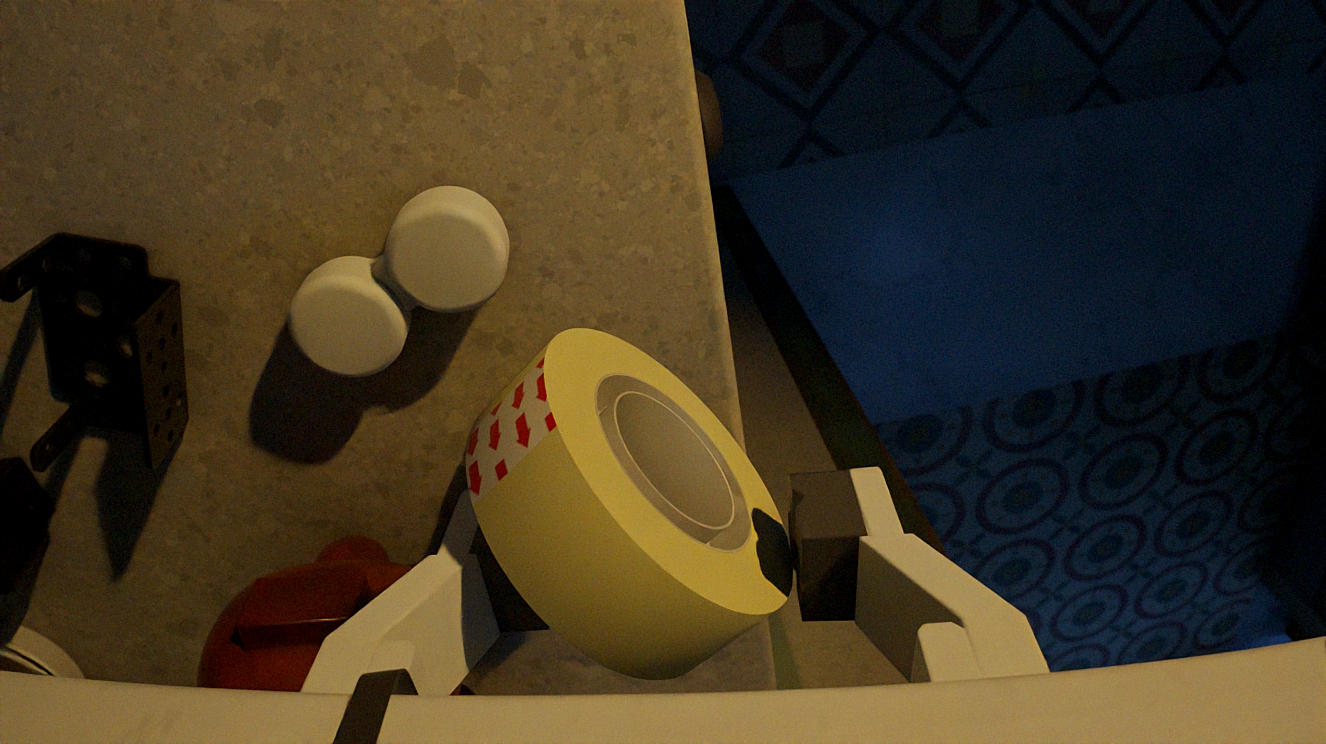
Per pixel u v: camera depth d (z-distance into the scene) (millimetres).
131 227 173
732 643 266
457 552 113
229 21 152
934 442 1228
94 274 176
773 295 710
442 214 162
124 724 80
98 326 183
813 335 640
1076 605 1490
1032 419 1222
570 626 101
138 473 209
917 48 907
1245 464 1333
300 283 184
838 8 877
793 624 399
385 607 103
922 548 102
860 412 543
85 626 240
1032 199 1021
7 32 148
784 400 564
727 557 110
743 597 105
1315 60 941
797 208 1002
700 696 78
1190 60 934
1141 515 1371
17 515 211
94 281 177
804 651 384
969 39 905
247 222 175
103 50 152
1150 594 1502
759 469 505
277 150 167
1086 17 899
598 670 268
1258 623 1620
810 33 890
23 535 215
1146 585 1484
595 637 101
